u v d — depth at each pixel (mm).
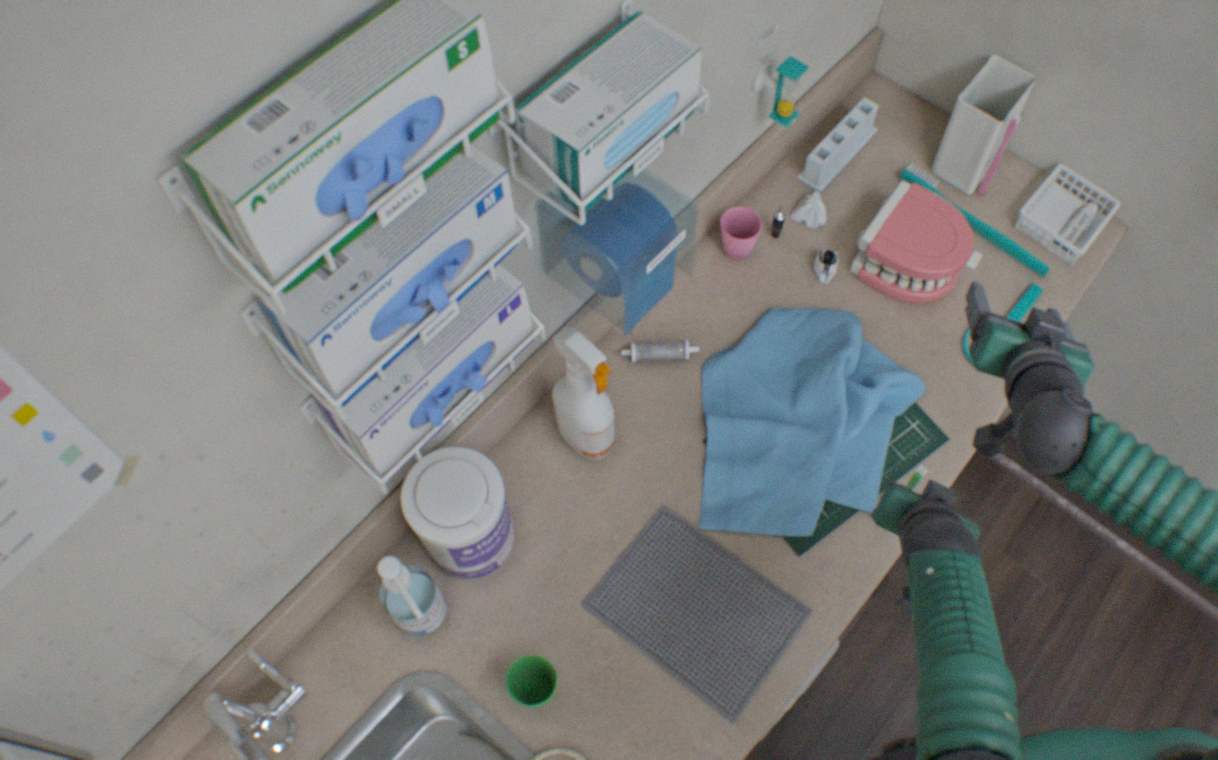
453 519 1189
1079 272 1603
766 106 1554
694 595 1330
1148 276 1704
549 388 1476
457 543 1189
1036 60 1558
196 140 693
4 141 566
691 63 1006
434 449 1330
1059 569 2253
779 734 2071
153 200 693
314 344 809
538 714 1252
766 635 1304
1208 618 2190
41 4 534
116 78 606
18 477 732
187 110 670
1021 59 1578
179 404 849
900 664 2146
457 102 771
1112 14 1403
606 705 1259
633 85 972
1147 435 1991
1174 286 1677
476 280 965
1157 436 1971
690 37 1213
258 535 1088
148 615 996
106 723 1047
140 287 731
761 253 1611
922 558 889
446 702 1312
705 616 1316
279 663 1276
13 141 571
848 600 1331
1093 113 1552
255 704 1166
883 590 2230
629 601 1325
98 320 715
